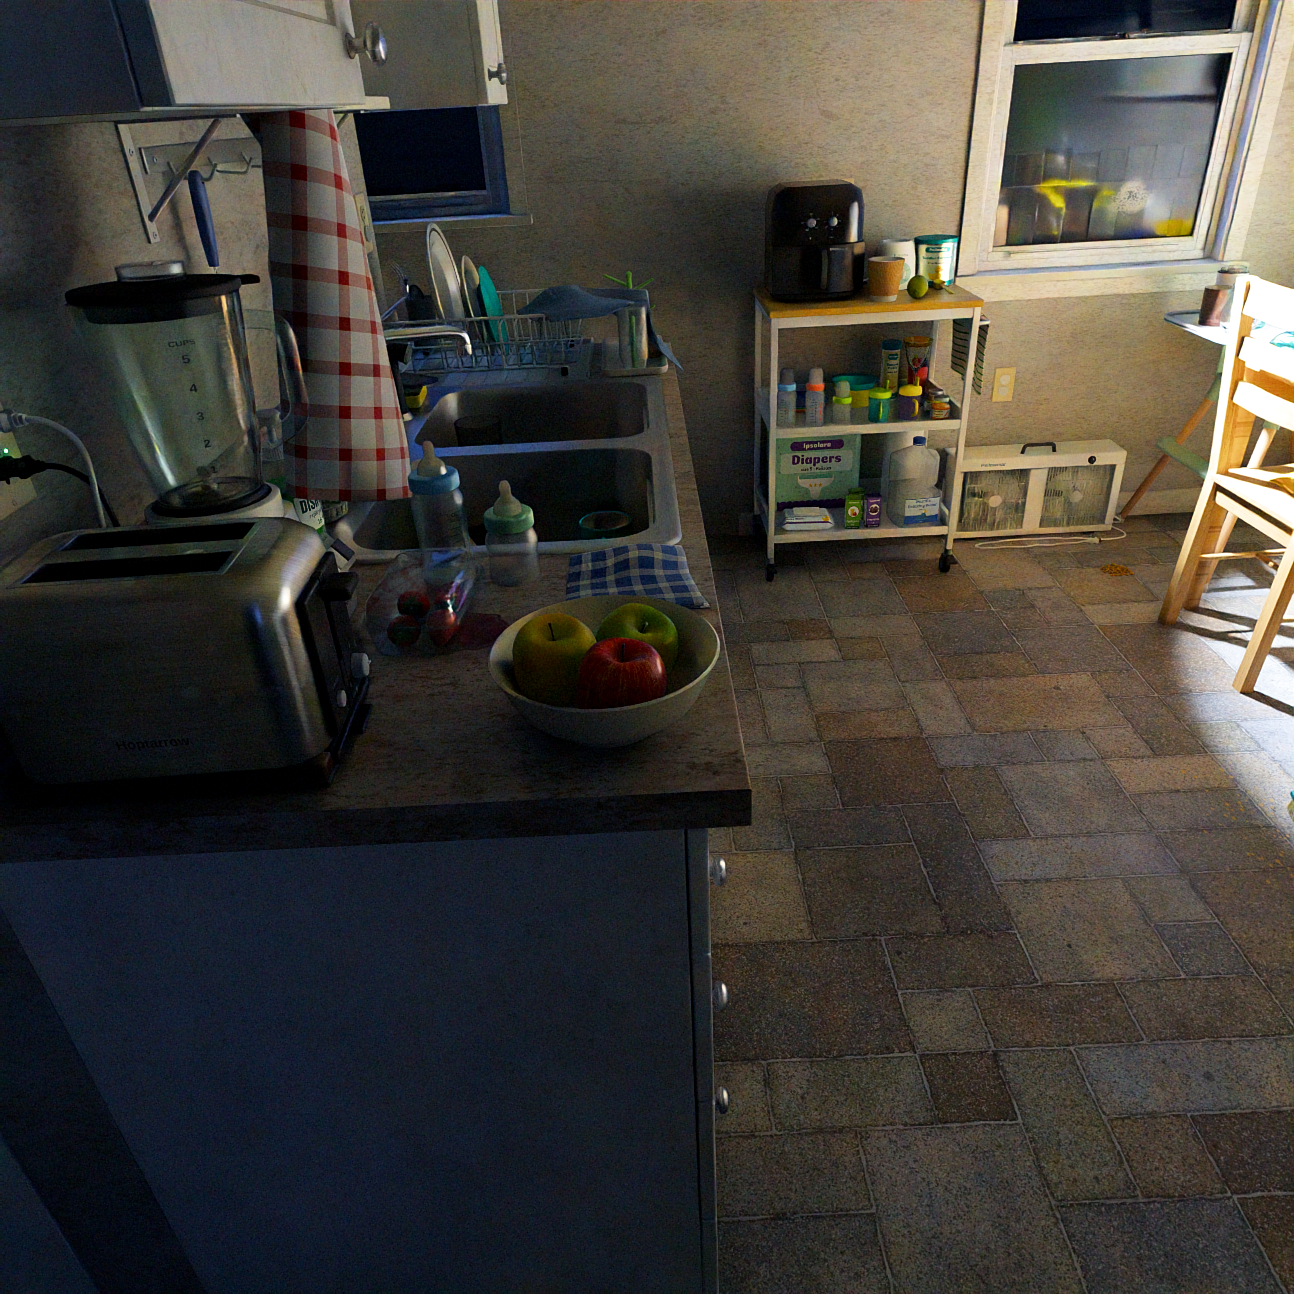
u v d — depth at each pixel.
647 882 0.804
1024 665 2.610
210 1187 1.009
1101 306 3.106
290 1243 1.064
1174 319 2.900
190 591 0.696
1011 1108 1.486
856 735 2.365
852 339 3.144
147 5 0.495
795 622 2.886
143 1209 1.025
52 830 0.764
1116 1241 1.309
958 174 2.905
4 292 0.850
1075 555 3.194
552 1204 1.035
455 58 1.656
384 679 0.930
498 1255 1.083
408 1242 1.067
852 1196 1.380
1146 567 3.090
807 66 2.758
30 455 0.874
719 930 1.834
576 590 1.066
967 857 1.973
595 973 0.857
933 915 1.840
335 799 0.770
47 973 0.845
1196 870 1.909
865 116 2.824
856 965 1.744
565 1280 1.112
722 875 1.076
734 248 2.999
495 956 0.844
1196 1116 1.460
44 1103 0.934
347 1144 0.976
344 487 1.044
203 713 0.733
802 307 2.716
